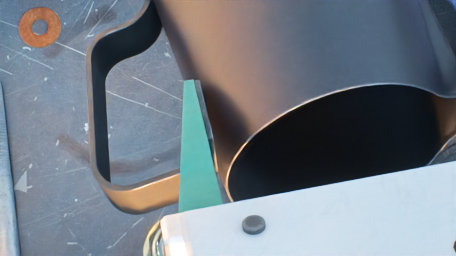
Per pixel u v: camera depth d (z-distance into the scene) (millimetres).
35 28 676
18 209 651
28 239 647
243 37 414
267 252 323
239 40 415
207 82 425
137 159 657
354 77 399
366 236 324
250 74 409
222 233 331
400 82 403
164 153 657
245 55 412
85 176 655
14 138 661
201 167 384
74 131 661
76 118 663
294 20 409
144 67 669
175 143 658
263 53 408
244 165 463
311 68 401
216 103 420
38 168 656
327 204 335
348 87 397
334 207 334
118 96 666
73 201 651
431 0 676
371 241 323
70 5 679
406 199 333
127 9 678
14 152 659
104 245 645
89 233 647
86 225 648
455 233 322
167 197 438
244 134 407
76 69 670
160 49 672
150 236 633
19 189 654
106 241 646
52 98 666
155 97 665
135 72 669
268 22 412
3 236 635
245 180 457
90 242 646
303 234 327
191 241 329
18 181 655
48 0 680
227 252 325
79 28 676
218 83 419
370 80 399
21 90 667
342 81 398
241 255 323
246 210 337
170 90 666
